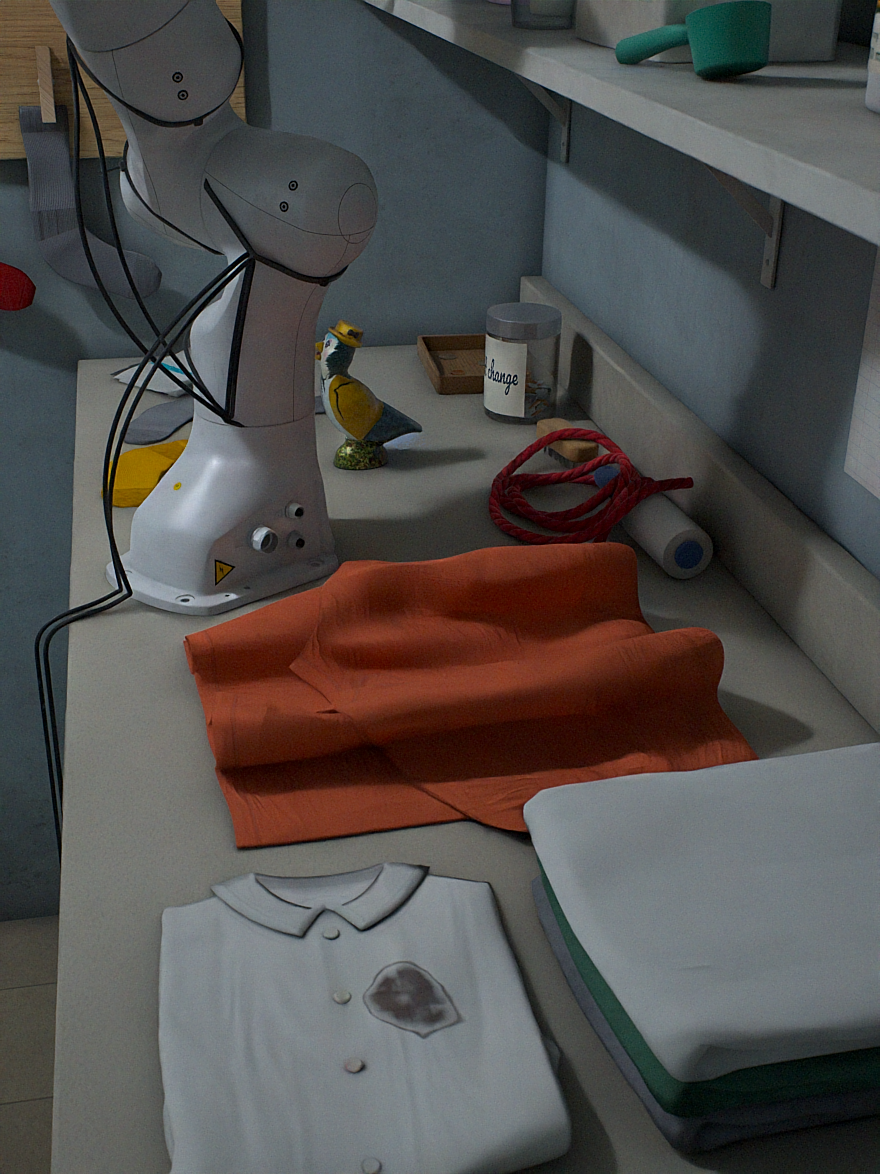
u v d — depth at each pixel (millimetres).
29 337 1896
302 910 894
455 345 1964
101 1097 762
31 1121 1921
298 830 972
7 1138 1895
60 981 842
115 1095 764
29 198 1792
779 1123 742
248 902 901
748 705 1137
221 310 1236
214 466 1290
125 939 876
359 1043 787
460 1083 751
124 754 1059
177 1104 730
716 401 1435
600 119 1711
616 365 1632
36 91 1754
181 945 853
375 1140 724
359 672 1146
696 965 756
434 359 1928
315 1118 735
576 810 868
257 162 1171
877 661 1090
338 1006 815
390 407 1569
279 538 1314
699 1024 706
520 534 1407
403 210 1925
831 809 891
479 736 1056
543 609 1201
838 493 1198
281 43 1802
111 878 929
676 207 1499
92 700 1128
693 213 1455
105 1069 780
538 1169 724
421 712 1008
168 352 1217
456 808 994
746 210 1258
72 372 1928
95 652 1197
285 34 1799
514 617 1197
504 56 1097
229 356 1254
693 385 1490
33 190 1789
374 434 1555
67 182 1796
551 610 1203
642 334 1627
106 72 1090
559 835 849
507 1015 802
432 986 795
